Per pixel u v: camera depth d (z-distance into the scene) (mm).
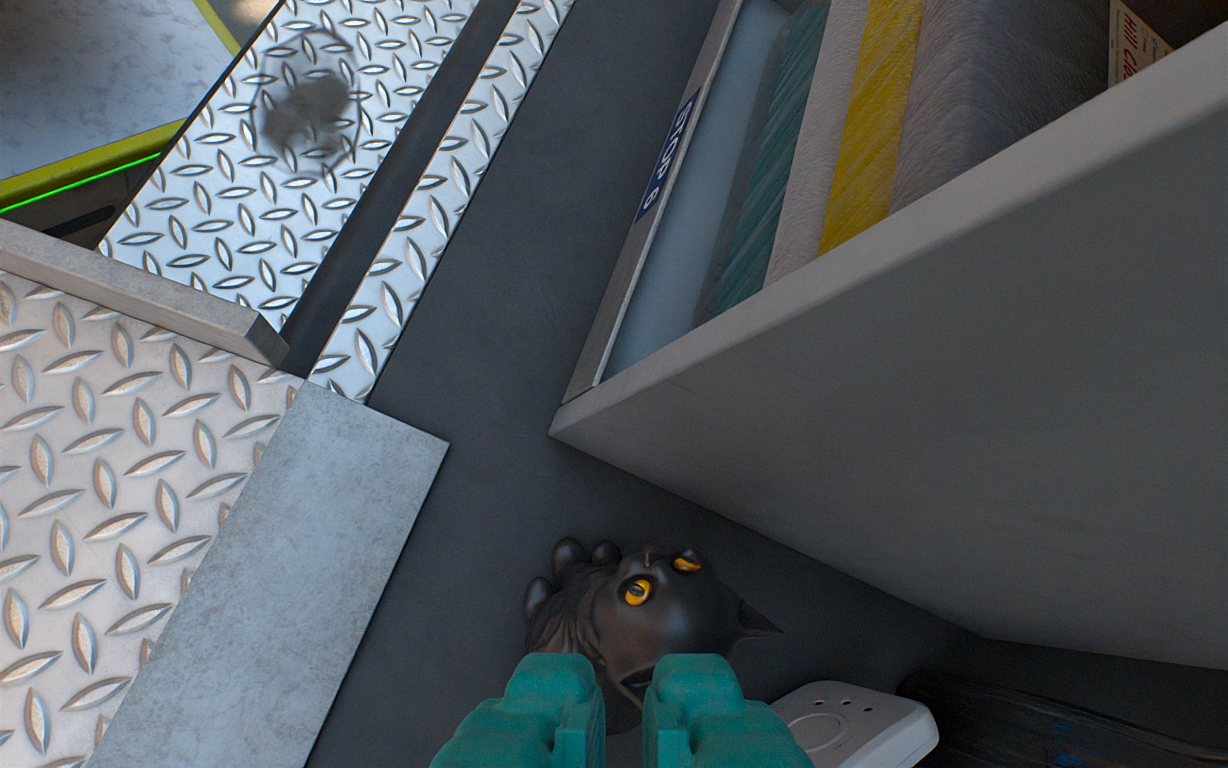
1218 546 244
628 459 397
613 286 424
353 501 350
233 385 348
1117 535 264
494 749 155
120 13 640
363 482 354
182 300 320
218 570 318
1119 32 330
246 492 330
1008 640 502
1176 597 305
